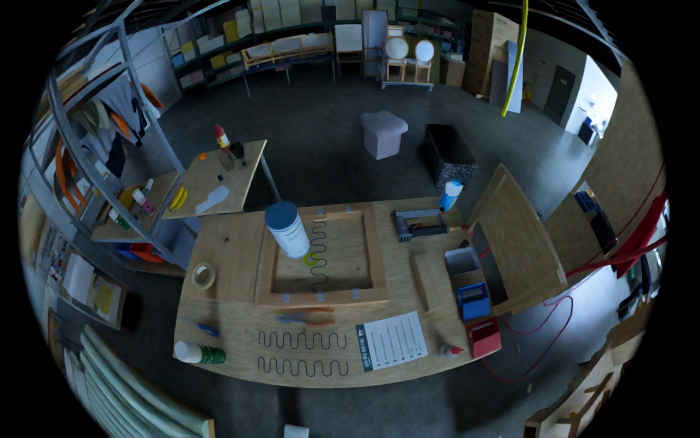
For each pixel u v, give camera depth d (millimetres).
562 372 564
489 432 518
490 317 534
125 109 553
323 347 544
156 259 1301
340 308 624
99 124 390
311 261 738
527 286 415
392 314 598
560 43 1912
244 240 795
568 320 863
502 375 828
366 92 3844
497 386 782
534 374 713
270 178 1516
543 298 337
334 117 3111
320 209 836
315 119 3113
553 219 1092
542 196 1843
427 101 3521
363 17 3449
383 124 1992
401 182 2086
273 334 570
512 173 2125
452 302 596
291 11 4376
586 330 678
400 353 513
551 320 956
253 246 775
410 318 582
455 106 3424
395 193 1994
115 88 434
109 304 911
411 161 2298
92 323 866
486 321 526
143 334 1064
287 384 462
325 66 5921
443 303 566
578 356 556
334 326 586
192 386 873
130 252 1229
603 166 491
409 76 4093
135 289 1361
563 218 971
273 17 4455
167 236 1374
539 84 3876
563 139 2991
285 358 519
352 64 5916
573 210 854
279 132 2938
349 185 2098
